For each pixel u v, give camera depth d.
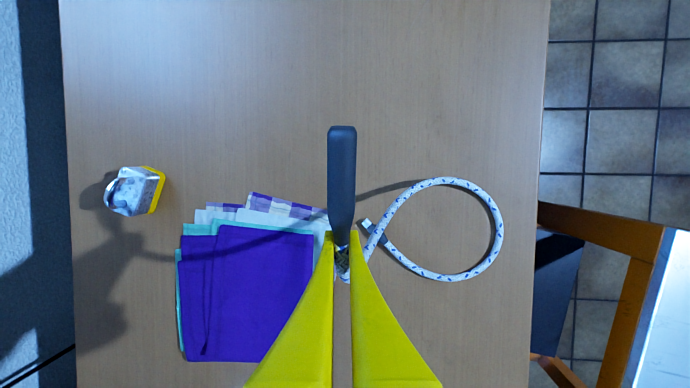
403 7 0.332
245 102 0.349
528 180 0.336
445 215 0.344
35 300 0.553
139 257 0.369
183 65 0.350
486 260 0.340
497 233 0.337
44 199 0.563
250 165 0.354
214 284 0.349
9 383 0.482
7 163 0.506
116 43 0.353
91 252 0.372
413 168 0.343
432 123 0.338
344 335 0.361
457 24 0.330
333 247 0.155
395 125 0.341
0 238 0.499
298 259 0.332
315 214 0.351
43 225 0.562
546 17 0.324
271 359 0.109
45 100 0.562
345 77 0.340
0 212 0.498
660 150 1.190
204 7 0.345
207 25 0.346
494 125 0.334
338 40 0.338
